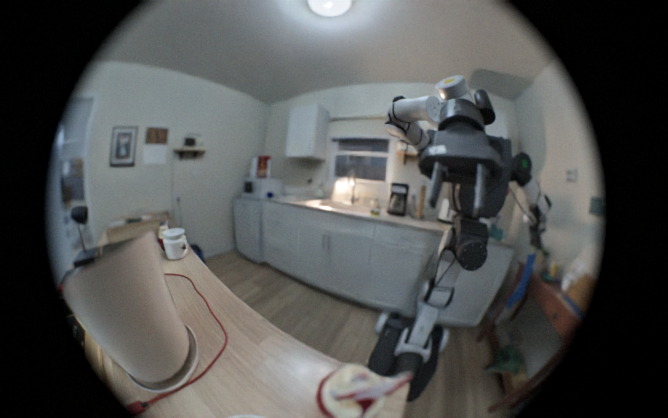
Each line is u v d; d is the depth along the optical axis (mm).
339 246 1329
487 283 746
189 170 1450
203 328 179
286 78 1505
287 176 2272
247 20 539
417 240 1017
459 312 865
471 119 145
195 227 1638
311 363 166
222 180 1901
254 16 515
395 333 861
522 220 776
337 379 96
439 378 513
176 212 1383
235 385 106
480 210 121
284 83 1623
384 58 1001
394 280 1132
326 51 1016
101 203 532
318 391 101
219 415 55
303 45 932
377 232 1149
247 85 1573
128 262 62
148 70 550
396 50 850
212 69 1058
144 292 74
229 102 1645
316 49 991
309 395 114
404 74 1170
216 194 1858
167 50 489
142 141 845
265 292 1438
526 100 468
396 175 1571
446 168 171
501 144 296
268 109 2274
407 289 1085
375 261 1184
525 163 285
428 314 672
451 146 159
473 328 840
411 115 336
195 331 166
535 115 421
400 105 350
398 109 362
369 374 99
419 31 552
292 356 175
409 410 356
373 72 1267
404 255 1068
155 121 904
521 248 732
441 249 621
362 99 1586
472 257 382
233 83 1460
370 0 392
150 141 925
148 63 486
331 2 420
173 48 509
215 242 1933
